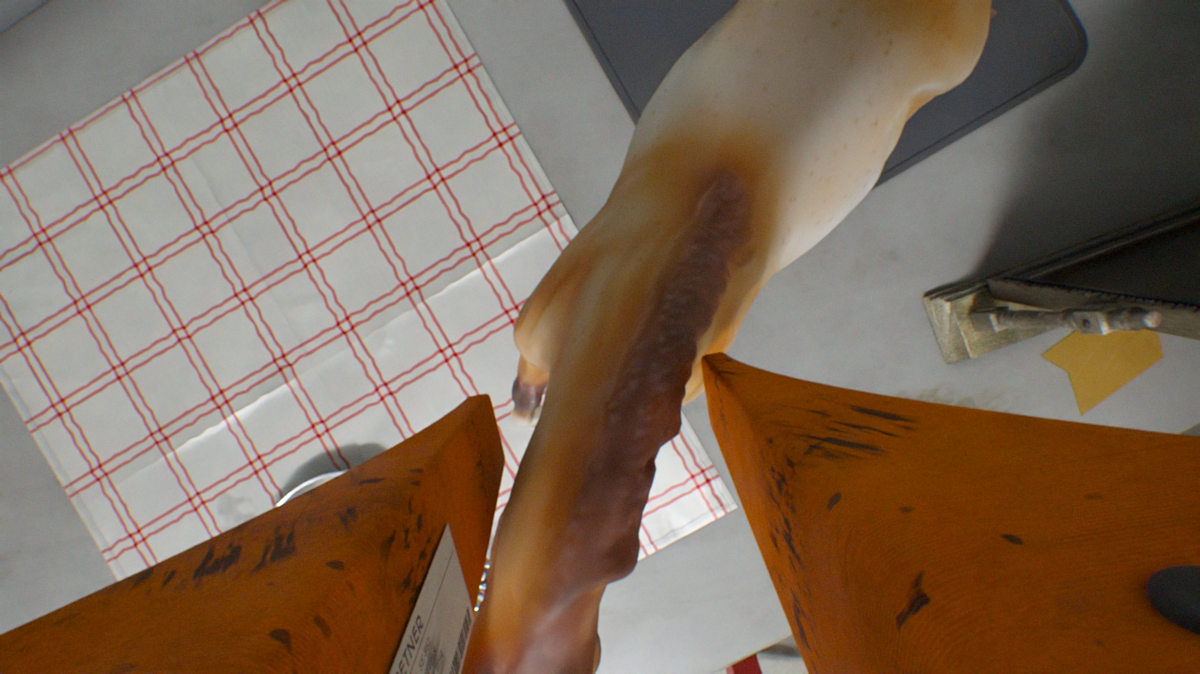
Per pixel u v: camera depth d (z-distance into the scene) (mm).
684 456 446
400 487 64
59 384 478
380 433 461
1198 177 414
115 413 475
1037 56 417
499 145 446
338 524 56
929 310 428
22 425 482
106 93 466
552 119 443
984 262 426
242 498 471
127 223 468
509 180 446
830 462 51
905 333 432
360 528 55
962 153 424
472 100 446
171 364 470
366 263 456
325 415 463
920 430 53
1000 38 418
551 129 443
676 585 451
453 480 77
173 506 475
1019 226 423
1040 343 426
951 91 422
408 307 455
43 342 477
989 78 420
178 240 466
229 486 471
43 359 478
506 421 454
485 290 451
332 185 456
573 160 443
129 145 466
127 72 464
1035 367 427
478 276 451
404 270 455
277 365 464
